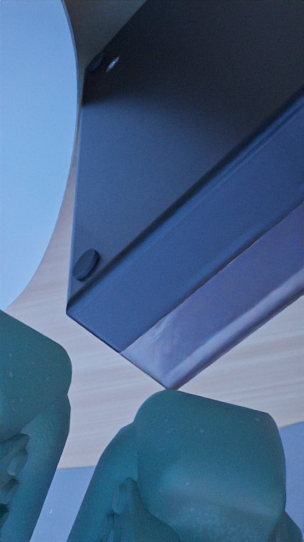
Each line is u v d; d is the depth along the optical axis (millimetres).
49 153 315
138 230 203
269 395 404
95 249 218
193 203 193
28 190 323
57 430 98
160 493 89
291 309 375
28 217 325
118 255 205
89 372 408
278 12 206
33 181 322
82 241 228
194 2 260
